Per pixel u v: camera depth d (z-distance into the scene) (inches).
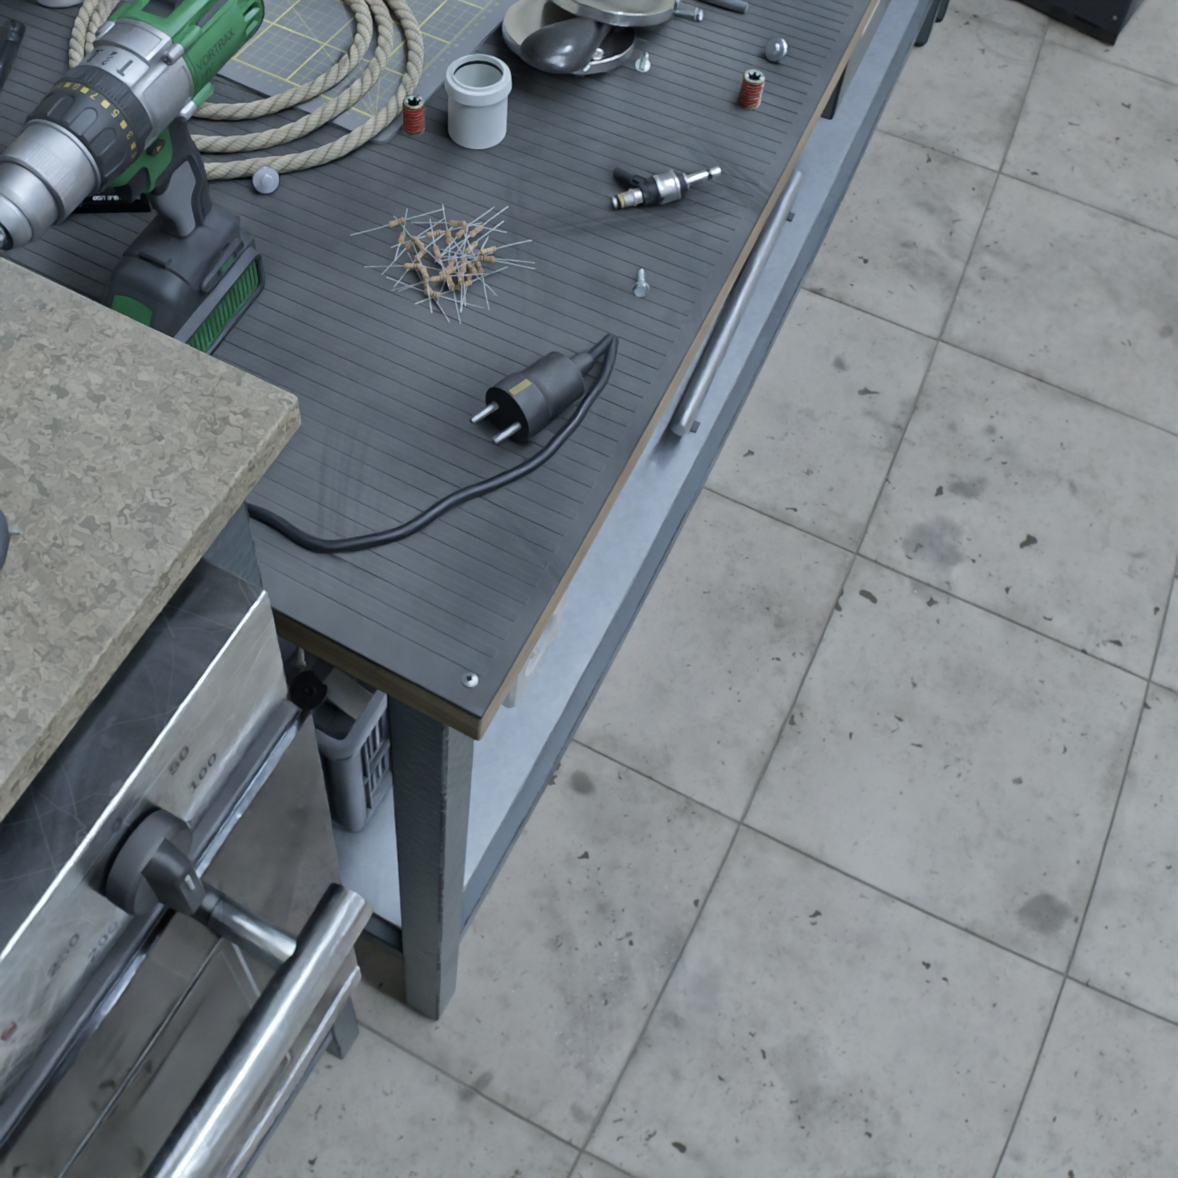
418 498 29.79
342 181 36.54
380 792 49.87
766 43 39.25
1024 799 56.77
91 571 17.12
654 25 40.10
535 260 34.18
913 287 77.03
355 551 29.02
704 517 68.08
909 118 86.52
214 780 20.27
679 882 56.09
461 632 27.55
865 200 81.90
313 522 29.57
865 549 66.06
